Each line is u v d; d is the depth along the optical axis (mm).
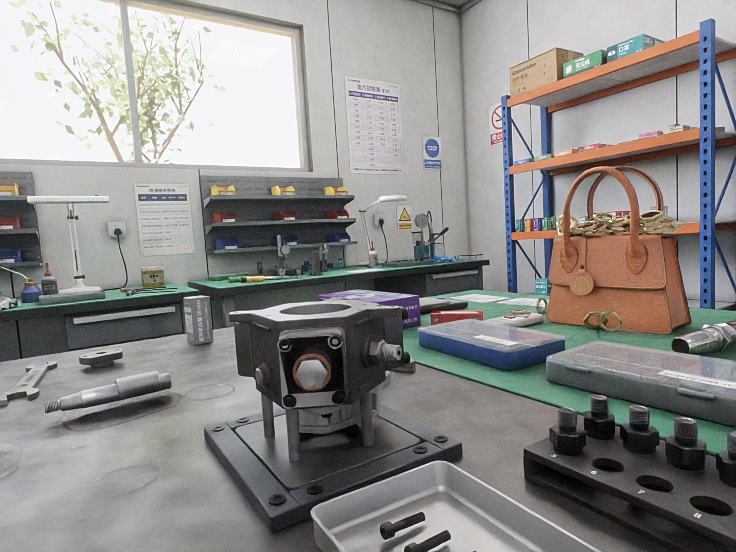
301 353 370
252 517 328
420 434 420
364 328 399
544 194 3329
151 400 598
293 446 381
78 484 391
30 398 633
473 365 670
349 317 376
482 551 277
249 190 2984
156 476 397
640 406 346
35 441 489
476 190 3942
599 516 306
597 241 861
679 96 2591
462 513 316
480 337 701
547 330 868
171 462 421
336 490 335
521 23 3412
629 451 341
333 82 3302
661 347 704
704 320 872
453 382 599
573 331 847
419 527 304
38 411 584
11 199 2208
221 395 603
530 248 3533
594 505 310
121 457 438
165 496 363
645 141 2343
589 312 844
